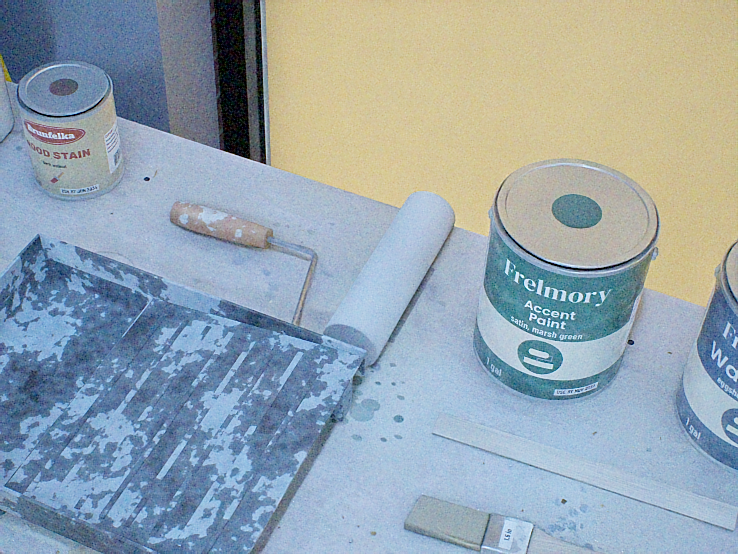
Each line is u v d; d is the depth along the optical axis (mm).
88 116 1320
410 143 1700
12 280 1236
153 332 1206
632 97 1494
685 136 1500
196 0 1571
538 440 1179
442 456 1162
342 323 1197
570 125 1562
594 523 1115
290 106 1750
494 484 1141
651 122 1507
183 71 1601
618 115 1521
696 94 1453
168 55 1548
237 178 1433
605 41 1456
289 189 1423
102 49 1570
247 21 1632
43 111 1308
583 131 1560
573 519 1117
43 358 1224
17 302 1257
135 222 1374
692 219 1583
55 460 1095
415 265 1271
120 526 1037
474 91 1590
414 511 1101
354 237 1370
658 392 1227
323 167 1806
